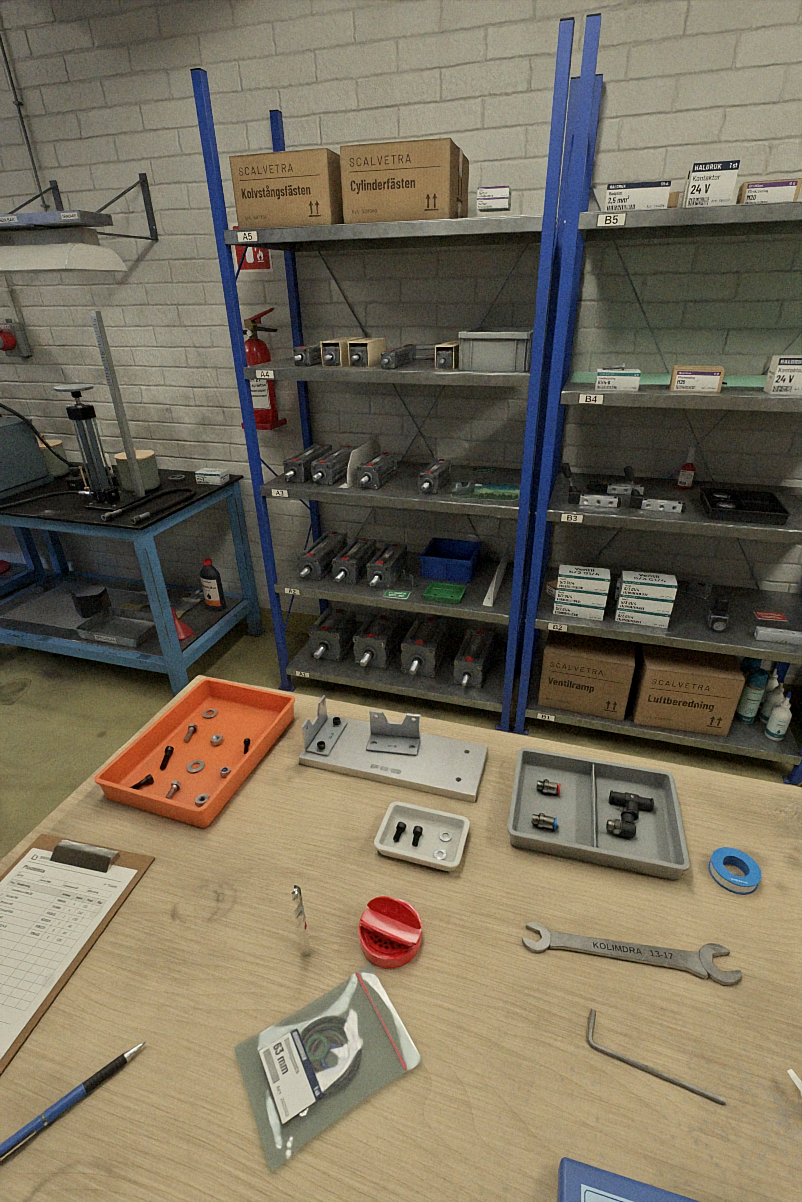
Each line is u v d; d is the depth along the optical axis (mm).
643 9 1496
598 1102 486
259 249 2048
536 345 1531
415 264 1927
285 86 1801
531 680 2255
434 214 1490
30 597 2763
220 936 616
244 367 1802
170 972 584
